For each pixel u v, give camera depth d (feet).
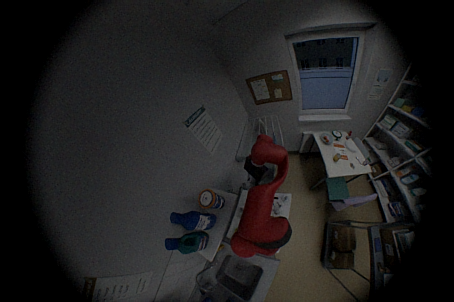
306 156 4.274
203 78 1.589
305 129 3.298
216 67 2.048
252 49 1.479
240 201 2.561
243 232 0.450
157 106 0.833
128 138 0.523
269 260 0.681
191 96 1.363
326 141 2.008
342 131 1.595
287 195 1.885
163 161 0.965
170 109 1.033
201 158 1.602
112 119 0.303
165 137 1.003
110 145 0.315
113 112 0.296
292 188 3.726
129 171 0.516
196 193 1.408
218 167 2.028
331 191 1.396
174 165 1.116
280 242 0.272
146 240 0.365
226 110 2.467
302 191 3.205
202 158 1.624
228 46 1.562
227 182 2.323
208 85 1.764
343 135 1.417
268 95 2.955
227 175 2.341
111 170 0.309
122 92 0.323
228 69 2.522
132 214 0.391
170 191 0.988
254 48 1.419
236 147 2.888
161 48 0.473
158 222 0.657
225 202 1.400
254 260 0.821
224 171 2.229
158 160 0.899
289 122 3.557
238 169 2.951
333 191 1.323
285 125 3.820
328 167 1.566
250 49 1.501
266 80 2.419
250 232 0.421
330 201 1.164
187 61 1.075
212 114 1.914
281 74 1.907
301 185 3.462
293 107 2.826
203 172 1.618
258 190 0.619
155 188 0.795
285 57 1.263
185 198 1.190
